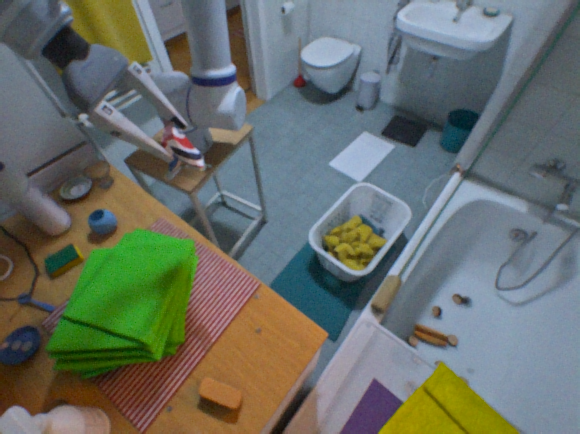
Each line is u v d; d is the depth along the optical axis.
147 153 1.277
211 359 0.692
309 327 0.728
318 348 0.703
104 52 0.458
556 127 1.089
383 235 1.917
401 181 2.182
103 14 1.357
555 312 1.273
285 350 0.700
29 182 0.785
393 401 0.860
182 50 3.378
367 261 1.745
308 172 2.254
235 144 1.298
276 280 1.754
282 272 1.782
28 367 0.691
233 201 2.110
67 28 0.405
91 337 0.614
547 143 1.141
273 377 0.668
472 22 1.826
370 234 1.806
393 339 0.960
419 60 2.297
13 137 0.904
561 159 1.147
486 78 2.095
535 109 1.094
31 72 0.860
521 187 1.316
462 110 2.273
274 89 2.785
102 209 0.873
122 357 0.618
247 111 2.703
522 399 1.152
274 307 0.759
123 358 0.616
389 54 2.344
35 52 0.391
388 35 2.320
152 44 1.709
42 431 0.479
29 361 0.698
